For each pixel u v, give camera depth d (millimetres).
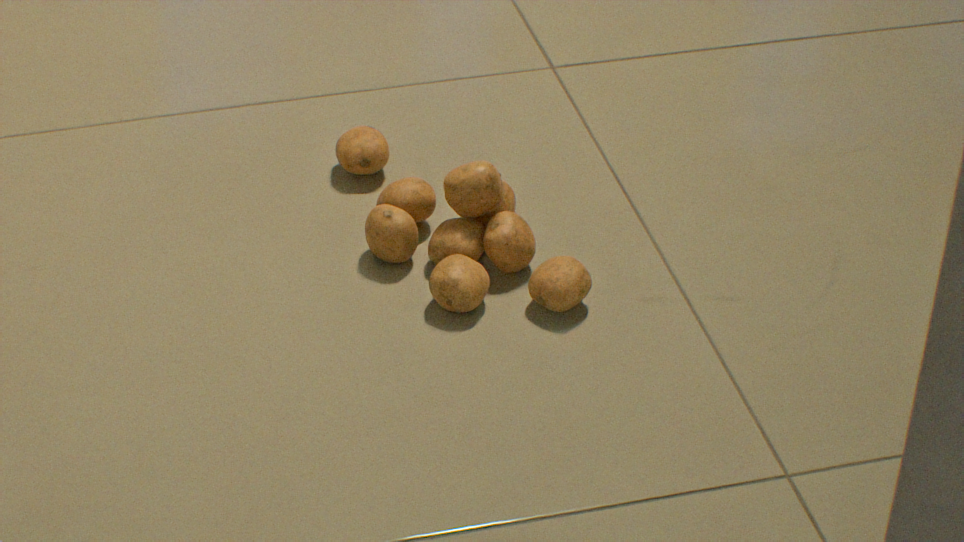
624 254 1934
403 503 1686
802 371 1815
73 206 1977
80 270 1904
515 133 2078
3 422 1749
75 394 1777
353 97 2121
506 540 1657
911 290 1902
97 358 1813
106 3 2253
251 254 1925
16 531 1654
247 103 2111
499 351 1828
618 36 2217
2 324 1845
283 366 1809
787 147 2069
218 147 2052
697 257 1933
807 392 1794
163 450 1727
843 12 2265
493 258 1887
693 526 1671
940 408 574
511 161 2042
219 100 2115
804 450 1739
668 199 2000
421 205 1930
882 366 1821
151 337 1835
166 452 1726
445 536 1661
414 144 2061
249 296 1880
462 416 1765
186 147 2051
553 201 1994
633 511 1683
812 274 1917
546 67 2171
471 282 1844
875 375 1812
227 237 1944
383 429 1751
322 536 1656
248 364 1810
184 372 1801
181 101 2113
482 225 1923
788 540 1660
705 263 1927
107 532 1655
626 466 1722
